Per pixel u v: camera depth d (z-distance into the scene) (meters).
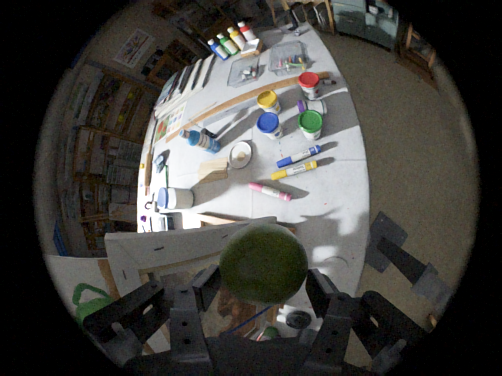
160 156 0.685
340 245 0.294
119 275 0.058
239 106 0.463
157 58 1.071
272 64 0.419
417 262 0.251
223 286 0.171
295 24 0.354
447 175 0.353
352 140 0.296
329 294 0.056
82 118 0.638
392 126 0.694
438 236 0.378
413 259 0.289
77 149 0.824
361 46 0.711
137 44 0.749
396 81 0.590
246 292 0.067
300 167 0.338
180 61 1.470
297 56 0.372
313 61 0.343
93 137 1.003
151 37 0.836
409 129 0.601
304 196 0.348
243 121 0.452
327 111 0.327
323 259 0.309
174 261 0.107
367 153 0.817
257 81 0.442
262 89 0.422
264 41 0.452
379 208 0.753
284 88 0.391
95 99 0.746
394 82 0.607
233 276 0.072
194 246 0.128
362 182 0.281
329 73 0.319
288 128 0.379
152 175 0.771
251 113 0.440
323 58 0.325
